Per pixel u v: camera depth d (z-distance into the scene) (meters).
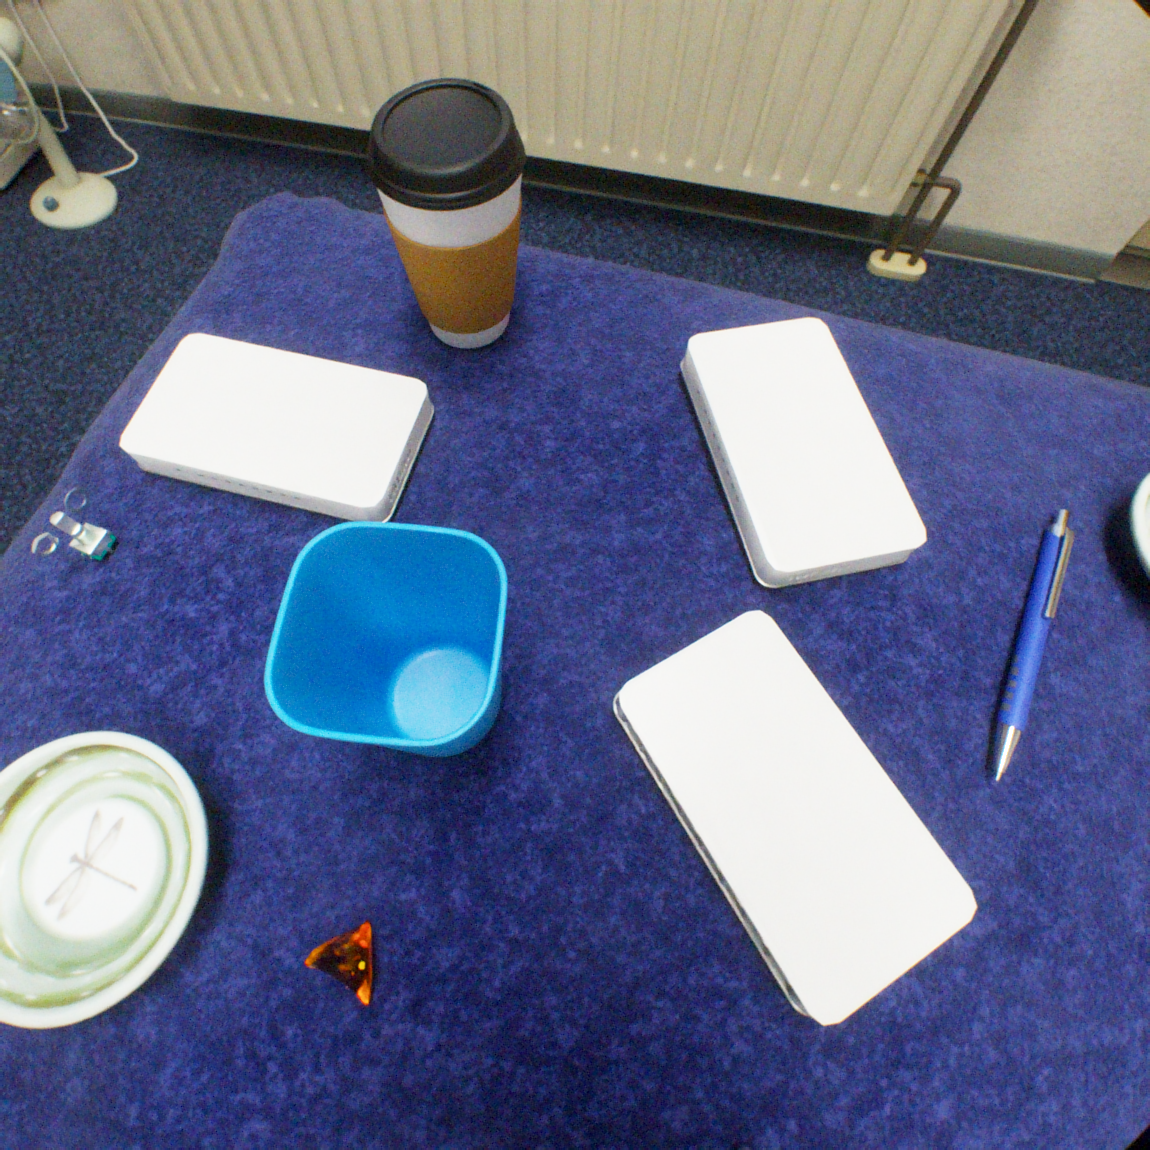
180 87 1.194
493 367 0.338
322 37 1.061
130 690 0.269
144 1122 0.208
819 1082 0.218
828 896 0.220
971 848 0.247
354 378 0.307
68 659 0.273
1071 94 0.985
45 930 0.223
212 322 0.350
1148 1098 0.212
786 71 0.948
